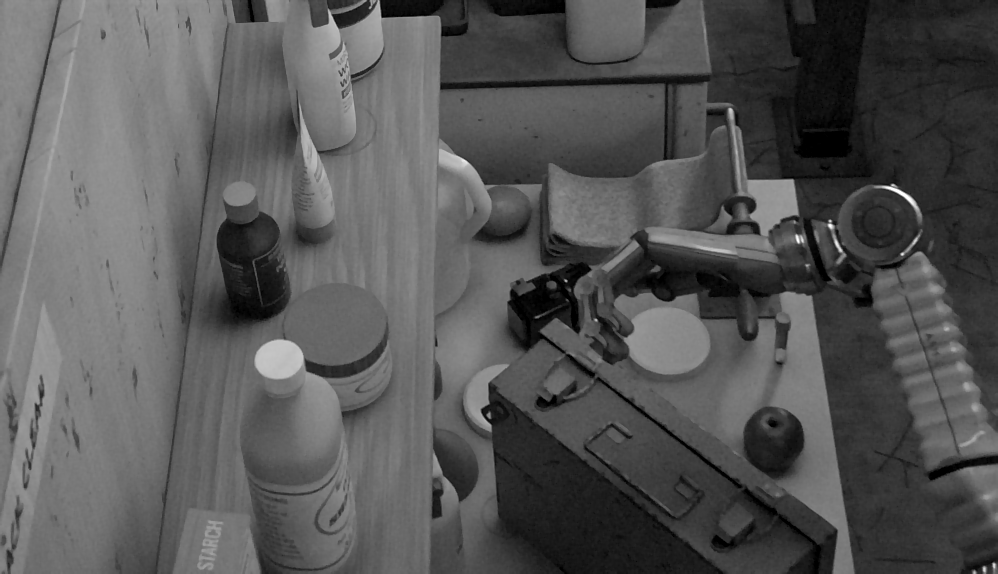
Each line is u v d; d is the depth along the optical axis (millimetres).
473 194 2177
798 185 3501
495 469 2030
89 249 1338
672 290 1690
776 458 2049
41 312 1205
